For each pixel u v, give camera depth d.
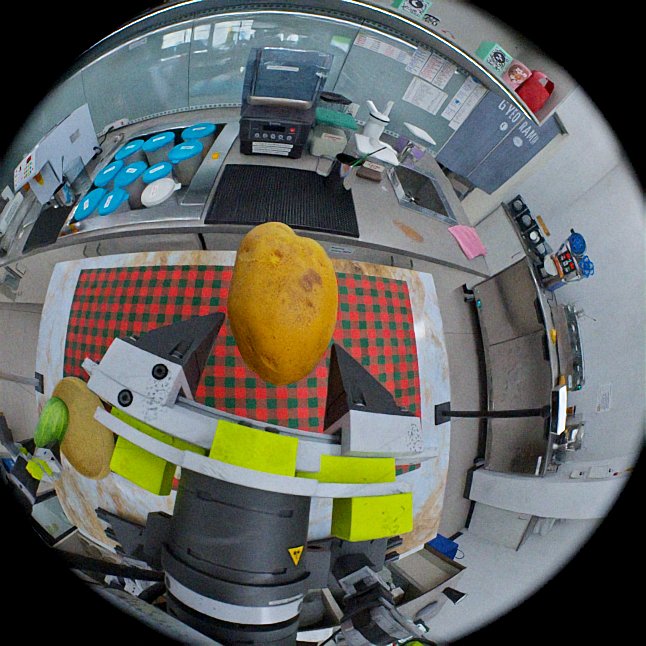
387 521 0.056
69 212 0.364
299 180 0.605
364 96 0.712
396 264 0.776
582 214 0.713
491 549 0.604
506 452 1.106
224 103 0.694
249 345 0.130
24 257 0.251
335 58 0.482
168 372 0.078
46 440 0.100
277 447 0.065
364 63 0.497
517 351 1.250
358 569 0.240
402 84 0.588
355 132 0.851
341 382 0.118
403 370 0.526
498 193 1.236
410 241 0.661
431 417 0.509
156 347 0.087
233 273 0.135
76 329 0.329
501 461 1.120
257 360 0.131
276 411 0.427
